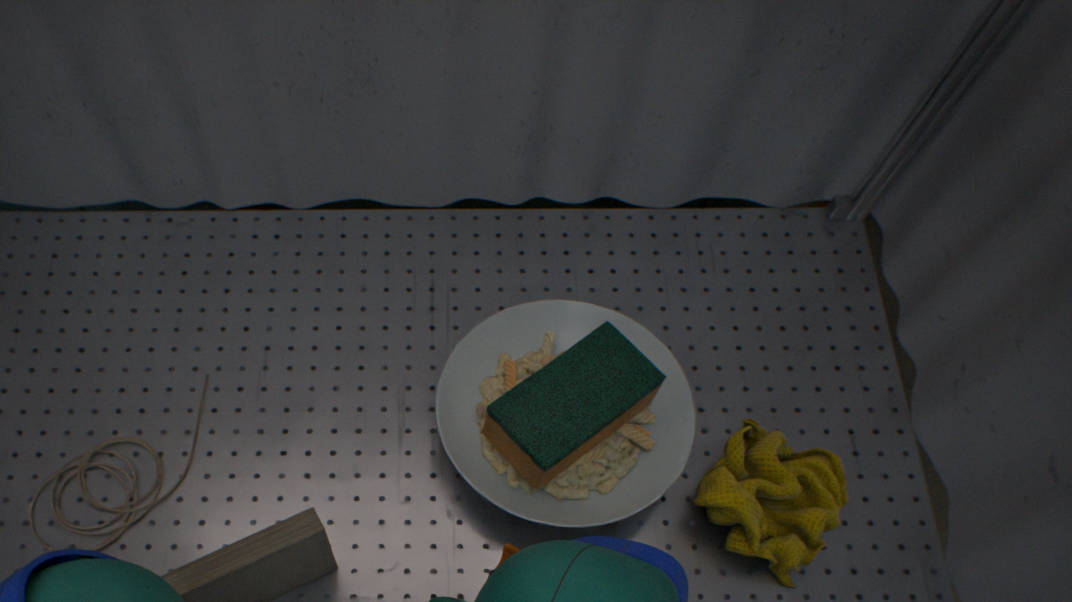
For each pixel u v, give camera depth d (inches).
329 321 28.04
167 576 20.41
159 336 27.93
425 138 26.66
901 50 23.65
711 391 26.88
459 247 29.10
